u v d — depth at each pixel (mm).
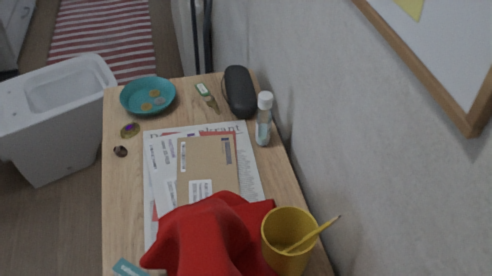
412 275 422
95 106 1608
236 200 695
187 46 1789
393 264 463
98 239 1592
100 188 1770
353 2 437
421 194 388
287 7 708
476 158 303
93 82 1794
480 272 310
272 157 786
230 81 887
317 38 596
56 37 2623
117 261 631
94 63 1778
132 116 866
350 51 497
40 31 2699
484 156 293
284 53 771
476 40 272
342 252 624
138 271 582
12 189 1756
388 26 384
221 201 633
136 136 824
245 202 698
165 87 916
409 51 354
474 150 304
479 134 292
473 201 312
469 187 315
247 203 683
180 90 926
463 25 283
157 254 539
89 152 1785
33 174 1682
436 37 317
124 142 813
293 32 699
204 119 860
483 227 302
